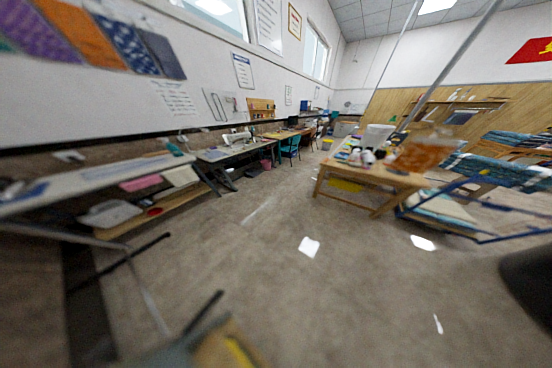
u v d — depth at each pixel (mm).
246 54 1613
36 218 890
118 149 1064
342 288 811
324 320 688
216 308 722
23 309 520
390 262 954
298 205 1494
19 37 633
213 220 1278
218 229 1186
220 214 1350
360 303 750
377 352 600
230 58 1482
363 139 1495
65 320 570
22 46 648
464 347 617
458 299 773
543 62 2752
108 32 811
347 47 4062
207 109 1513
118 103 976
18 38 631
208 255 978
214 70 1402
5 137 714
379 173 964
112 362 548
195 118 1449
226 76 1530
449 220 1078
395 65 3816
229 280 839
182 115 1337
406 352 601
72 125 861
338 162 1147
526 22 2577
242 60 1598
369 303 751
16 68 667
